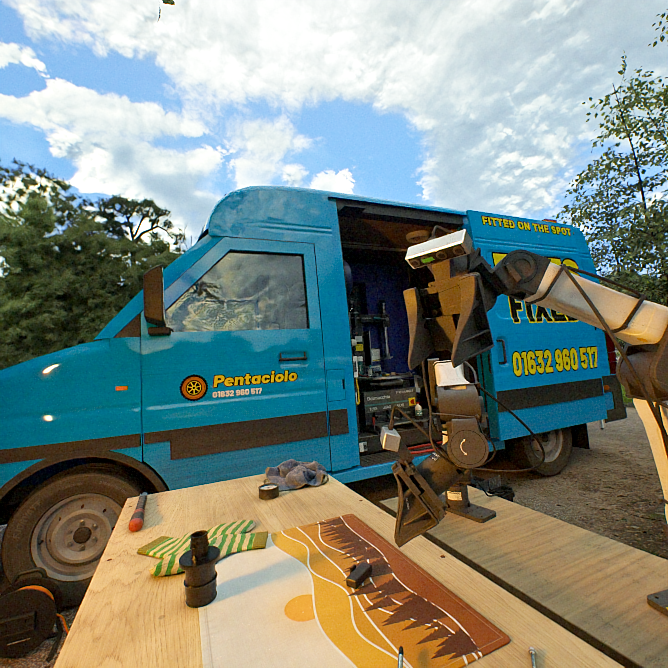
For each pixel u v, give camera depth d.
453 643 0.435
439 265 0.511
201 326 28.853
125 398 2.010
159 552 0.705
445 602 0.511
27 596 1.528
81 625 0.515
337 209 2.821
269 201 2.567
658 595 0.571
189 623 0.507
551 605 0.584
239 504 0.960
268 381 2.339
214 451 2.149
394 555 0.647
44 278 24.133
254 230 2.476
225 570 0.636
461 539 0.822
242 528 0.790
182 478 2.075
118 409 1.994
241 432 2.223
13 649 1.488
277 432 2.310
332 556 0.659
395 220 3.121
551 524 0.860
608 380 3.723
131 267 26.014
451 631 0.455
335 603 0.526
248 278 4.237
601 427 5.078
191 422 2.129
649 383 0.503
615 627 0.525
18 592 1.518
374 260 4.643
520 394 3.046
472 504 0.989
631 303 0.519
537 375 3.172
